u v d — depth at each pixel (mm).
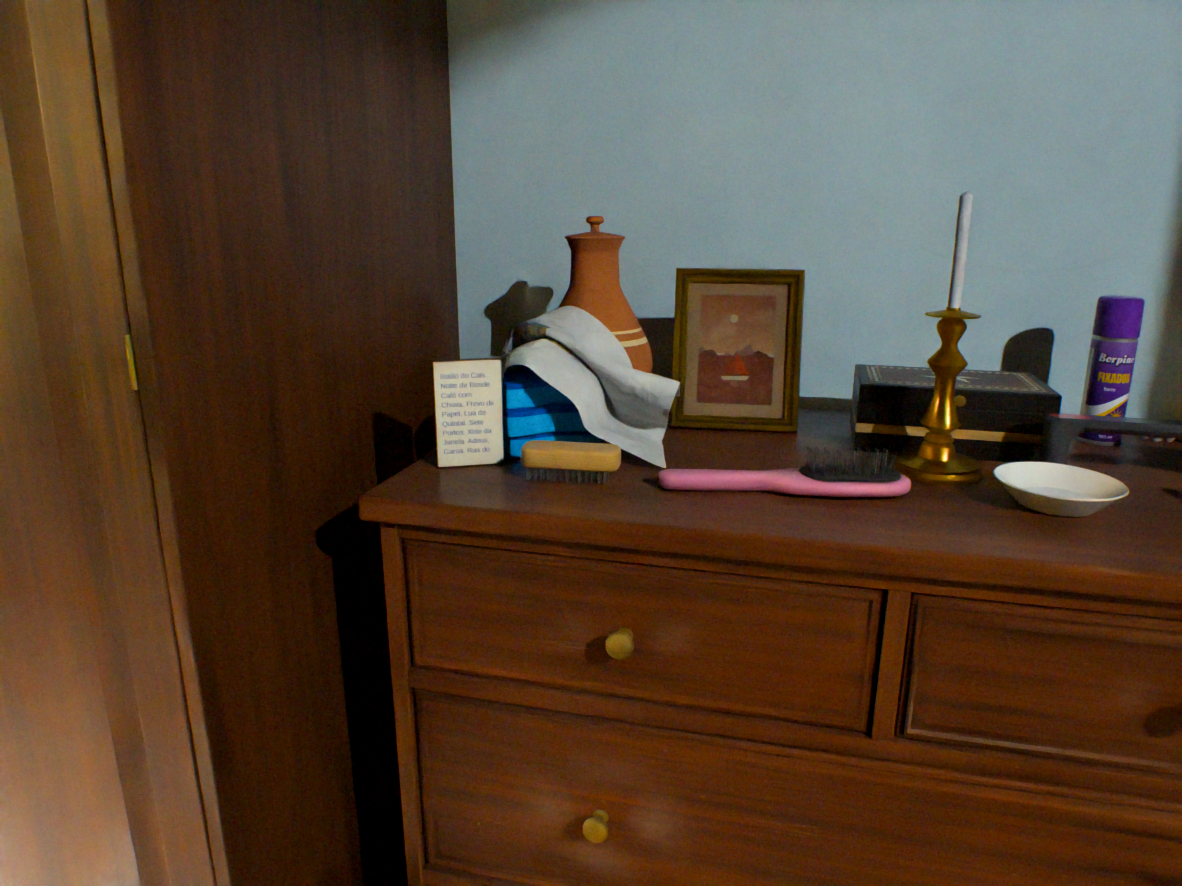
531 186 1140
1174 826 657
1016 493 714
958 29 965
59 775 800
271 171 761
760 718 733
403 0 970
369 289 947
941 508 727
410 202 1026
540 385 861
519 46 1095
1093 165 967
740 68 1035
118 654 740
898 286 1056
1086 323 1013
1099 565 609
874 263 1056
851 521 696
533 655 765
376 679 1029
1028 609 646
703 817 766
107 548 711
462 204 1171
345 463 924
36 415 686
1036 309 1023
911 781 706
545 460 782
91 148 604
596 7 1058
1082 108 954
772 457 878
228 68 694
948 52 974
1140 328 900
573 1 1063
